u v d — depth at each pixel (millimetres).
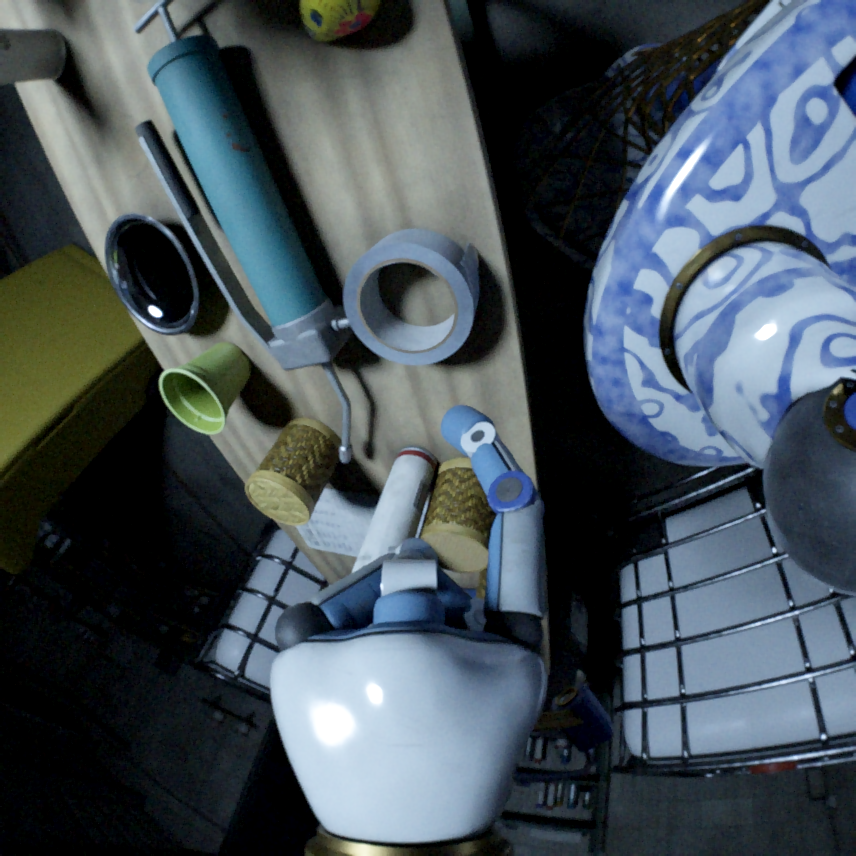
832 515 110
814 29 115
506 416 416
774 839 1444
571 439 1593
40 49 194
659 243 237
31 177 1242
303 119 259
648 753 963
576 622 1448
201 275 382
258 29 211
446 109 238
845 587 112
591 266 871
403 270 334
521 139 733
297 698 85
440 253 275
